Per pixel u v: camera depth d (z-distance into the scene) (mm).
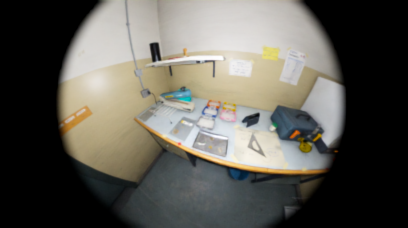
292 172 187
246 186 634
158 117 643
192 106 688
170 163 969
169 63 556
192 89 928
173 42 675
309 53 248
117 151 450
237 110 706
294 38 266
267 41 388
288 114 377
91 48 182
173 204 493
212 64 679
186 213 417
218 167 923
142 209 356
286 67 411
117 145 458
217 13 402
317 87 278
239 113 666
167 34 637
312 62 262
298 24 192
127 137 566
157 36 648
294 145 306
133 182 541
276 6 201
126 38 379
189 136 482
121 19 264
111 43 292
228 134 483
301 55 296
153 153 925
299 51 292
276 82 515
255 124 534
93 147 256
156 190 605
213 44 571
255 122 529
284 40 318
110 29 237
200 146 415
